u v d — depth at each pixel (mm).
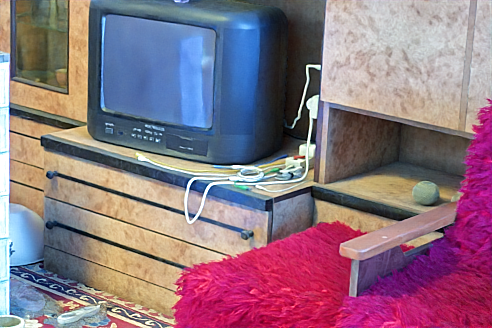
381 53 3487
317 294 3062
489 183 3103
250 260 3250
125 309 3934
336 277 3174
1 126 3609
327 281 3154
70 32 4238
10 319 3720
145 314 3904
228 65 3771
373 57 3506
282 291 3108
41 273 4193
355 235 3498
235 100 3798
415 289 2950
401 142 3983
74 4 4202
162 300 3907
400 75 3462
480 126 3127
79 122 4281
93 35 3993
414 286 2967
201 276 3226
